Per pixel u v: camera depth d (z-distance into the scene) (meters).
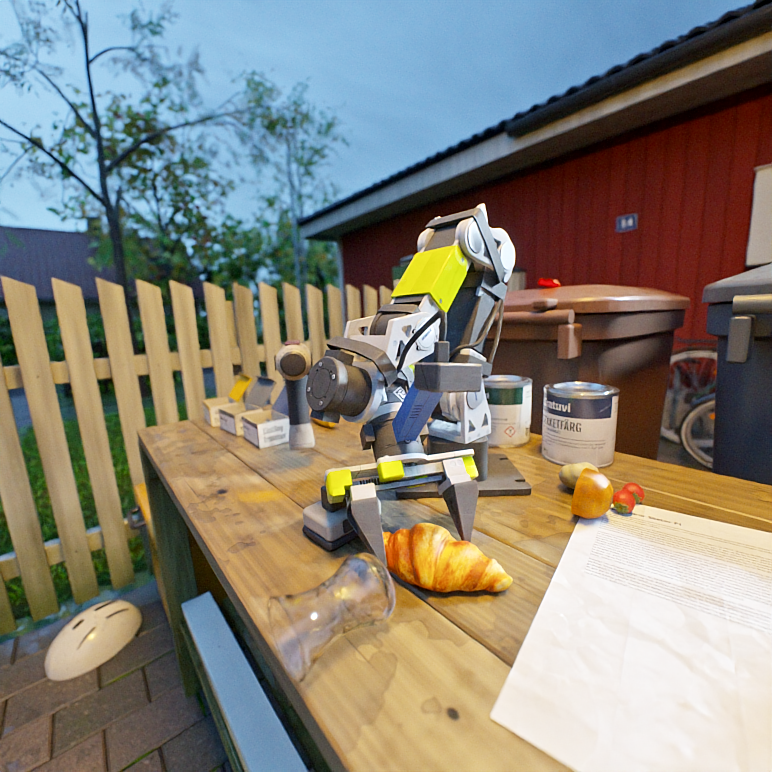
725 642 0.253
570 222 3.386
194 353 1.415
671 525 0.395
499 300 0.509
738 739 0.194
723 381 0.633
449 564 0.310
